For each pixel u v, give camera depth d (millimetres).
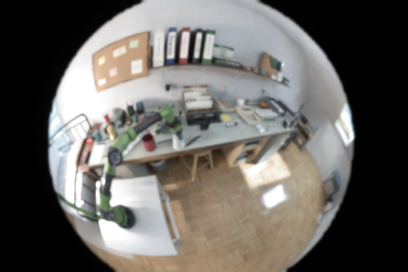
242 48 772
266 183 1429
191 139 817
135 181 644
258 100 1426
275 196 1281
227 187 1373
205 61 616
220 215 1123
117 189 570
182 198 1226
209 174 1475
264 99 1348
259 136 928
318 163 1647
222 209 1175
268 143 1314
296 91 1433
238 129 949
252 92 1287
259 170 1574
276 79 906
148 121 428
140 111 945
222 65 706
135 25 317
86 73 387
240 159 1479
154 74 811
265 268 419
